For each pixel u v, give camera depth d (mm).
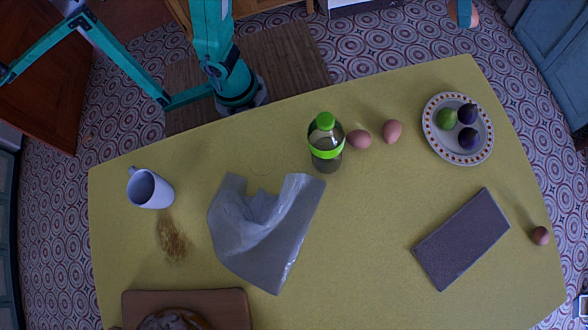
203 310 493
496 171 525
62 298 1289
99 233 604
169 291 514
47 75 1419
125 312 504
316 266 519
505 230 471
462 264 466
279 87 848
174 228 583
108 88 1816
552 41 1140
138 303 510
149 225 594
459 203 517
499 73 1420
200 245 563
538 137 1244
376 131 598
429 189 538
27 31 1184
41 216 1528
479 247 470
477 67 620
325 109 633
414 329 446
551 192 1126
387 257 505
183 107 876
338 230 538
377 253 511
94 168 674
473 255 468
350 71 1549
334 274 509
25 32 1166
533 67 1401
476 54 1487
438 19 1619
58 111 1530
